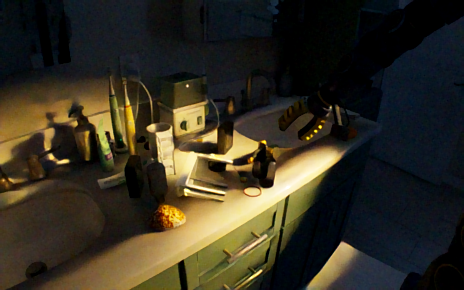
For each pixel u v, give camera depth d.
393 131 2.386
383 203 2.012
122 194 0.667
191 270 0.609
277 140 1.293
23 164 0.738
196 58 1.050
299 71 1.340
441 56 1.867
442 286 0.238
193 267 0.610
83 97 0.819
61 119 0.795
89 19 0.740
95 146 0.796
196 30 0.905
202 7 0.841
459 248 0.233
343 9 1.066
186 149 0.873
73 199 0.730
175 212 0.574
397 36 0.378
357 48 0.449
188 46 1.006
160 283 0.555
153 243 0.535
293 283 1.167
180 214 0.582
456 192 2.107
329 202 1.040
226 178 0.741
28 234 0.687
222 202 0.654
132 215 0.604
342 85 0.479
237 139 0.939
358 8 1.017
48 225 0.721
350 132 1.011
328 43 1.174
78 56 0.761
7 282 0.581
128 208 0.623
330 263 0.594
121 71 0.868
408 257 1.536
